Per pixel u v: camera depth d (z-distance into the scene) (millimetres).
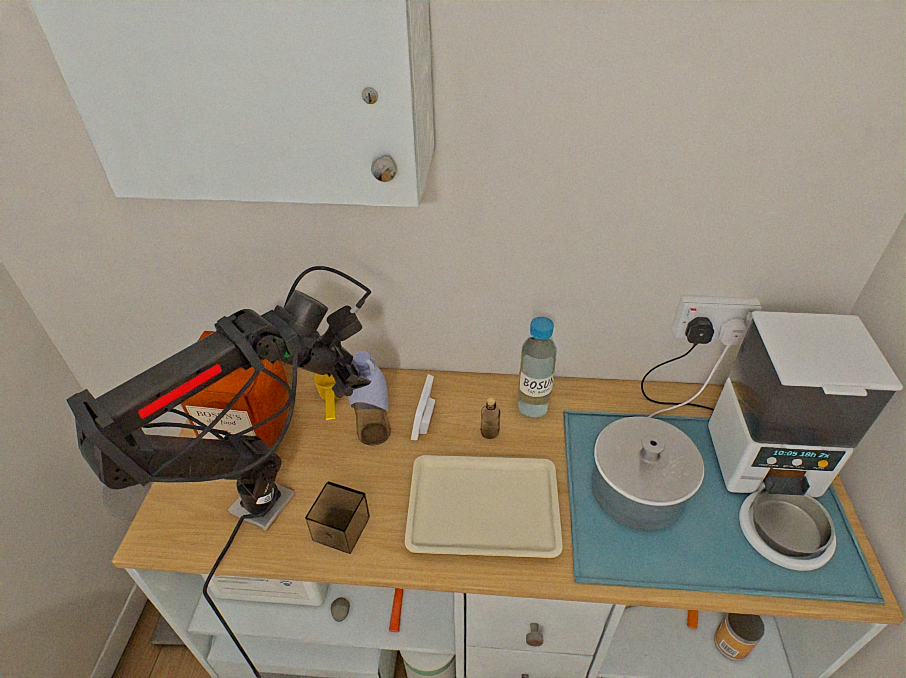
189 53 746
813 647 1194
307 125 797
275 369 1186
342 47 727
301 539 1074
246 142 820
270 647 1391
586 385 1345
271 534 1082
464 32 899
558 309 1242
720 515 1099
